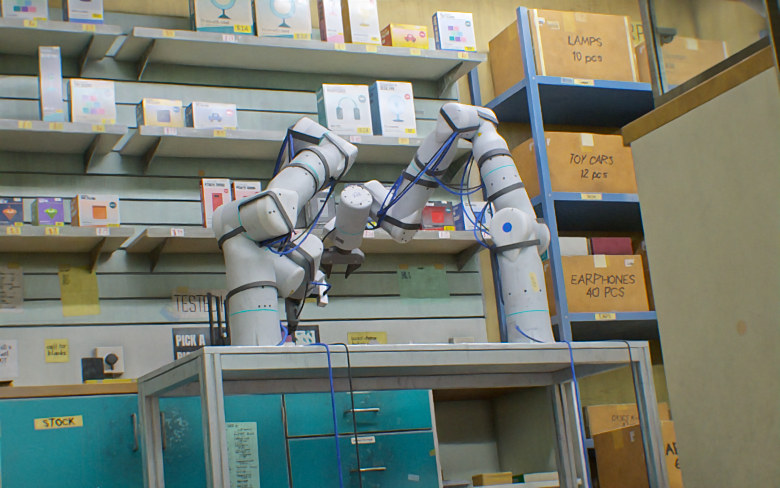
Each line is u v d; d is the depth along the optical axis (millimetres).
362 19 4857
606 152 5019
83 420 3768
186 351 4512
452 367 3834
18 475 3658
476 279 5048
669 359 2318
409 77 5118
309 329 4718
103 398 3807
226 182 4464
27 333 4310
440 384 3941
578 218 5106
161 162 4638
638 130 2400
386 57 4892
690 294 2270
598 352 3749
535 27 5018
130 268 4499
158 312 4502
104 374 4228
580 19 5109
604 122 5434
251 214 3465
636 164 2405
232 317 3463
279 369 3269
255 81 4867
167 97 4708
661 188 2341
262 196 3456
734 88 2176
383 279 4885
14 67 4503
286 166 3638
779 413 2079
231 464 3914
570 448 4111
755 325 2128
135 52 4605
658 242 2347
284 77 4920
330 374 3280
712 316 2220
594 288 4856
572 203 4873
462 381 3981
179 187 4643
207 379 3154
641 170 2392
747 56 2186
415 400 4213
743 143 2156
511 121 5297
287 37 4736
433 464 4184
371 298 4846
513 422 4812
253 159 4783
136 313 4469
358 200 4235
